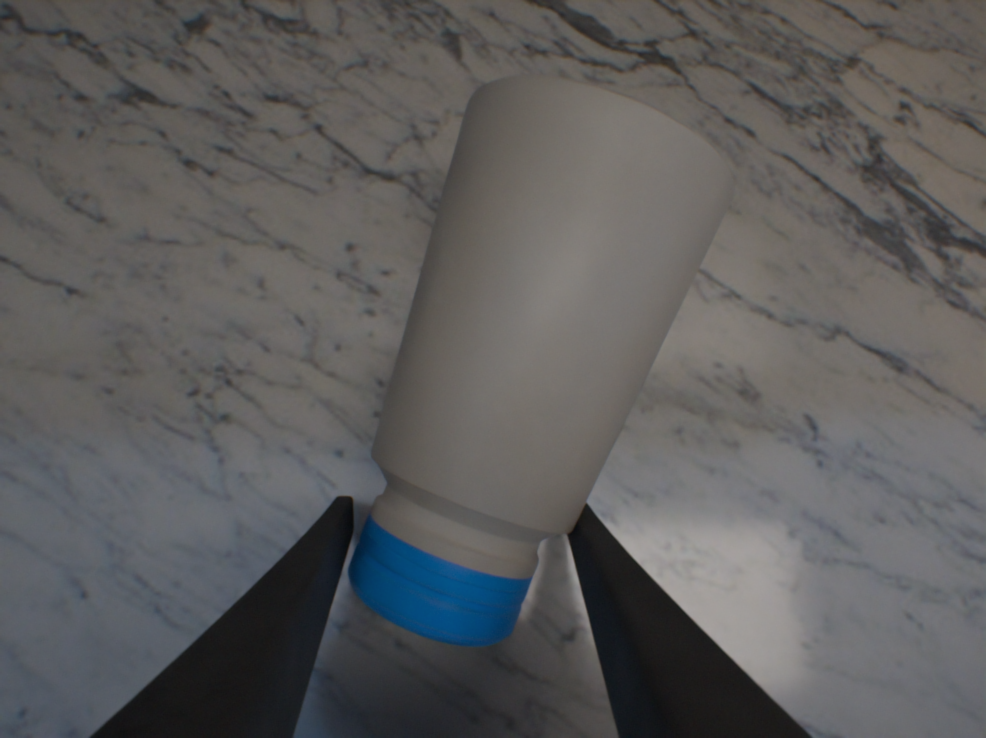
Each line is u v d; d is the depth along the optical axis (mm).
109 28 201
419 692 163
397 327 183
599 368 130
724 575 172
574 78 203
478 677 164
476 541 134
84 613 164
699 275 190
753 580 172
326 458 175
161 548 168
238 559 168
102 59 198
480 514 130
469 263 131
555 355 126
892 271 193
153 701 83
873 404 184
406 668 164
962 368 187
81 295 182
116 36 200
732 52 208
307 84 199
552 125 125
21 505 169
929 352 188
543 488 131
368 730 160
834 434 182
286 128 196
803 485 178
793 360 186
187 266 185
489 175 131
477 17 207
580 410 130
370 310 184
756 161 199
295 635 104
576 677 165
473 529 133
